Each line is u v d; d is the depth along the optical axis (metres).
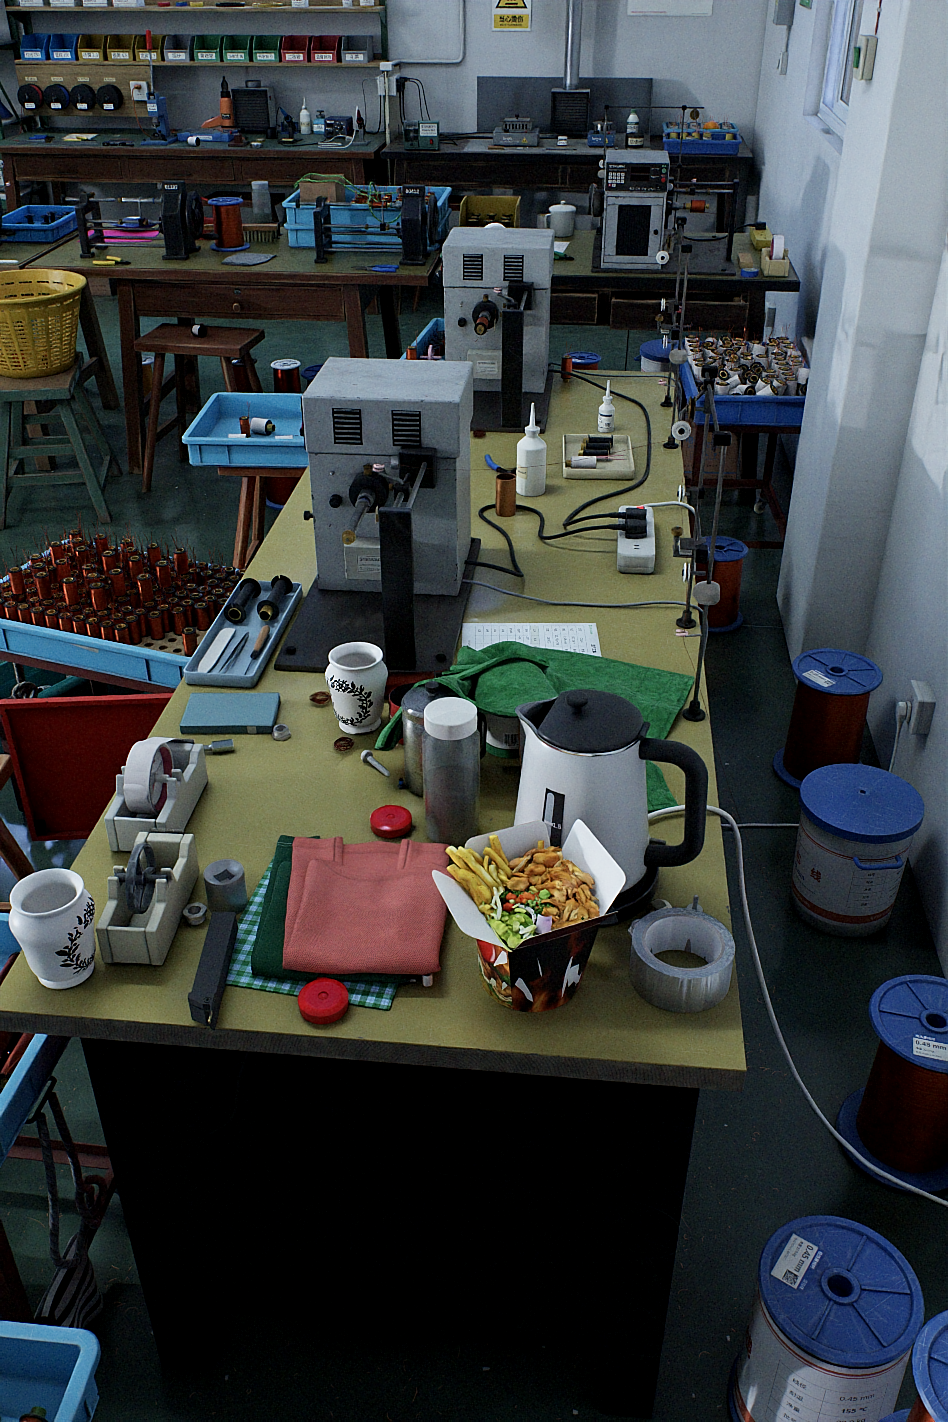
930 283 2.680
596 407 2.802
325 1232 1.504
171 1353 1.690
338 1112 1.381
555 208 4.444
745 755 2.977
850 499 2.961
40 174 6.216
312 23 6.321
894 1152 1.952
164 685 2.317
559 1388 1.688
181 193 4.169
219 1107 1.398
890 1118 1.930
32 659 2.433
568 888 1.217
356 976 1.265
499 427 2.660
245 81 6.363
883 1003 1.918
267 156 6.020
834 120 4.383
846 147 2.956
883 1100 1.932
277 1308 1.604
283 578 1.992
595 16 6.170
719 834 1.483
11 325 3.849
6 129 6.757
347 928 1.313
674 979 1.217
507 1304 1.544
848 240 2.867
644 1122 1.336
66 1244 1.875
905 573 2.807
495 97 6.365
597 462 2.506
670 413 2.766
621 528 2.119
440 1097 1.349
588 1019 1.232
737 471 4.530
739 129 6.373
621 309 3.952
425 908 1.334
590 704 1.312
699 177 5.899
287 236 4.549
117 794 1.458
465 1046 1.203
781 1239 1.569
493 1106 1.348
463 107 6.456
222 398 3.426
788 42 5.252
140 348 4.144
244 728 1.666
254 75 6.480
